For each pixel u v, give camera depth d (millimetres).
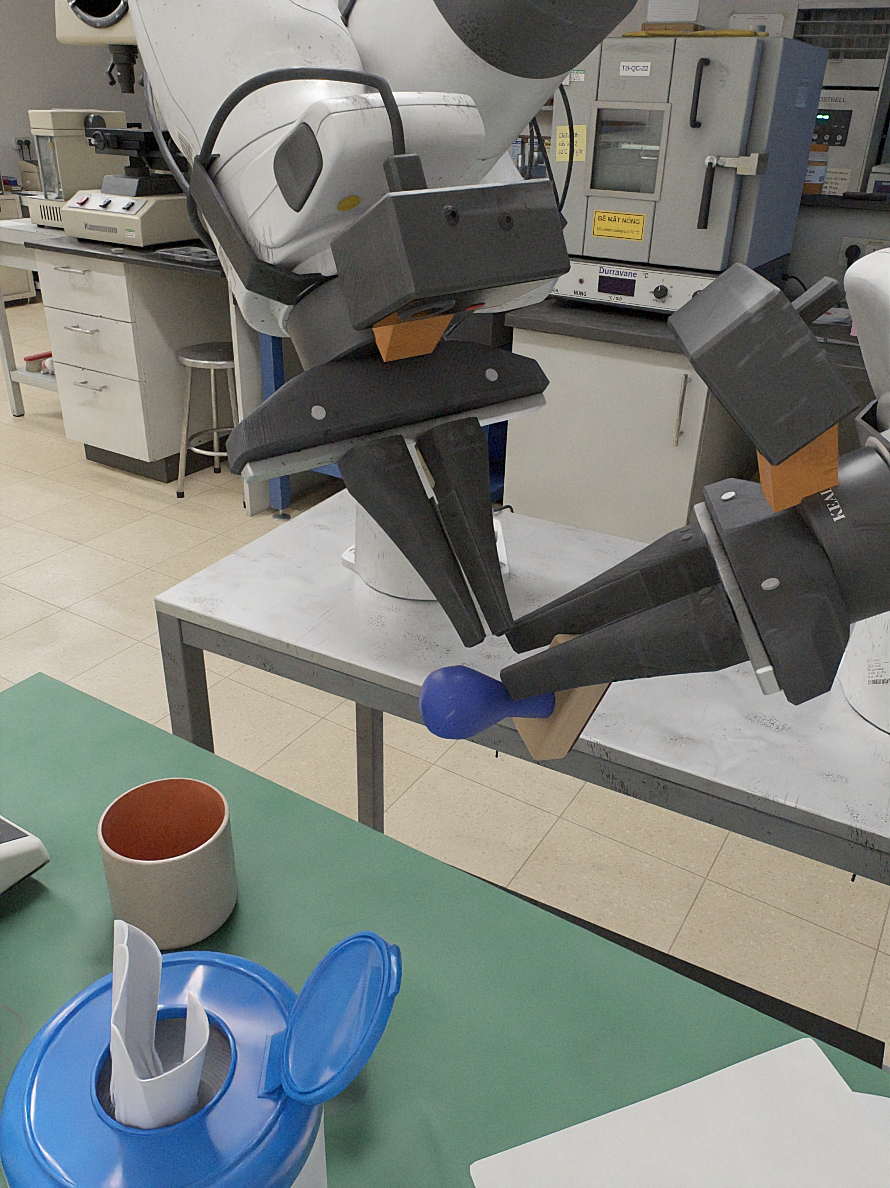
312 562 1033
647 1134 495
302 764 1980
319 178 317
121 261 2909
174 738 786
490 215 302
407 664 853
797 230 2552
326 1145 486
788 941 1596
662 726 779
